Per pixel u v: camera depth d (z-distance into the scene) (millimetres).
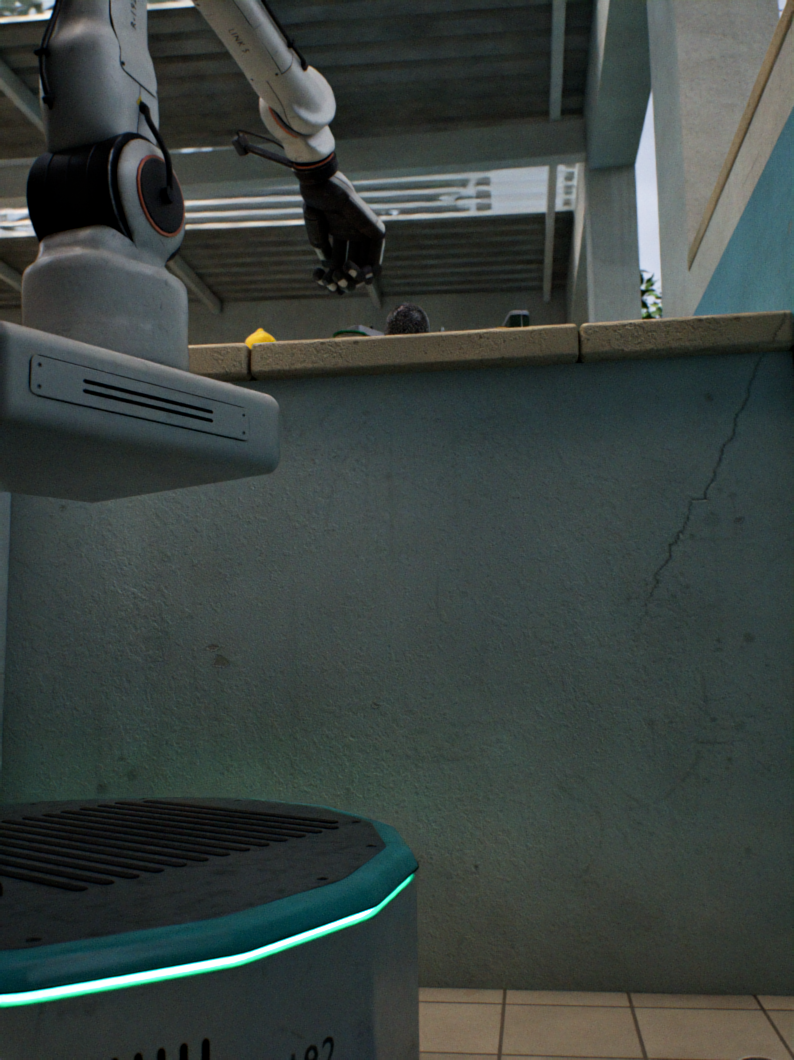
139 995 552
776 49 1308
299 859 762
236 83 4906
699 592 1258
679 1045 1046
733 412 1280
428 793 1270
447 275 7373
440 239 6732
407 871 771
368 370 1330
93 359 779
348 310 7840
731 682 1240
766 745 1225
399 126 5295
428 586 1303
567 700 1262
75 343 771
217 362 1354
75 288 855
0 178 5396
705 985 1201
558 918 1232
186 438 847
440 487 1318
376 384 1347
